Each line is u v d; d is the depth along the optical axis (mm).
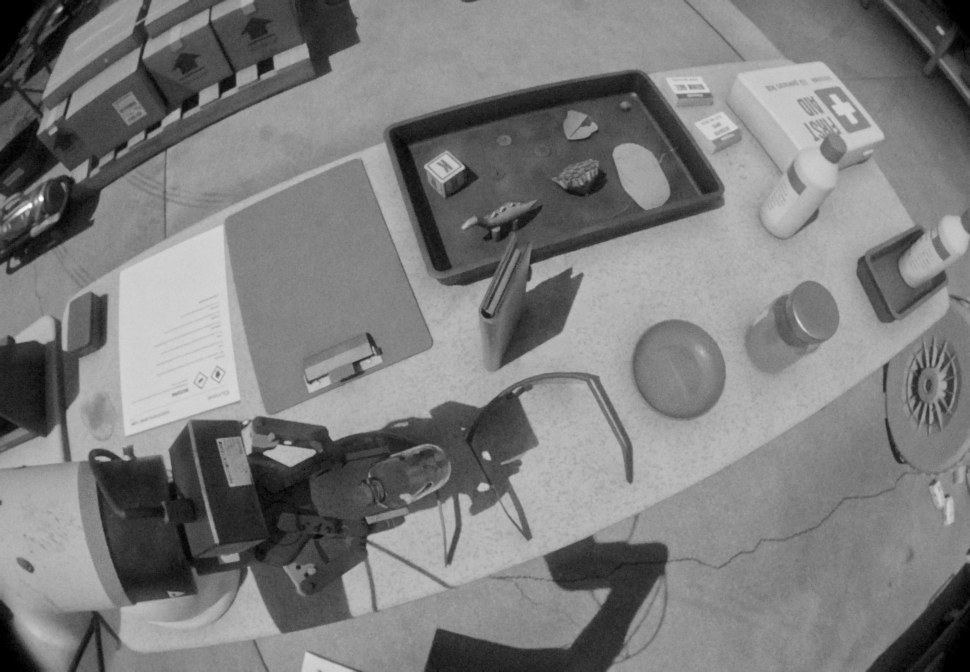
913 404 1152
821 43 1910
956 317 956
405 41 1818
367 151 728
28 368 574
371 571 544
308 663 1113
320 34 1865
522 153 716
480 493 573
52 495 206
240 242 680
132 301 658
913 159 1673
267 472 332
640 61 1771
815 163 528
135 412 602
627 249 669
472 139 725
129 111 1451
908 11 1818
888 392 1287
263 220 690
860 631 1081
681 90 741
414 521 563
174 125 1602
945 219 522
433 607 1186
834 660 1059
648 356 615
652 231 678
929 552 1138
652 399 594
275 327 637
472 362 623
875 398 1329
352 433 596
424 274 660
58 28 2373
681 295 647
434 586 539
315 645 1143
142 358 628
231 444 240
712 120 720
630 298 646
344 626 1164
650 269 659
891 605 1095
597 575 1207
